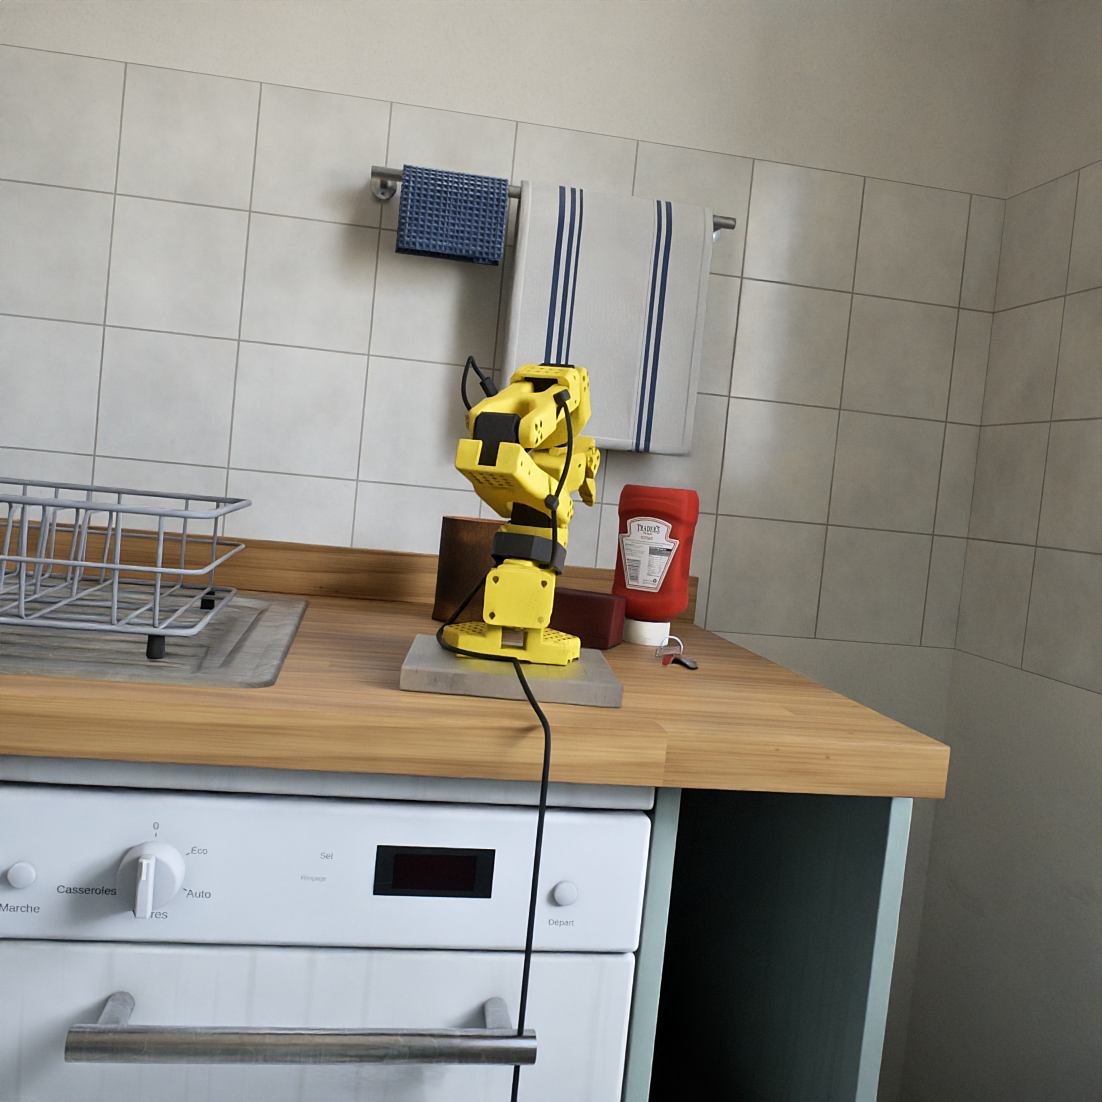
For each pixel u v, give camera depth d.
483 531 1.120
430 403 1.290
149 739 0.659
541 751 0.704
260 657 0.829
